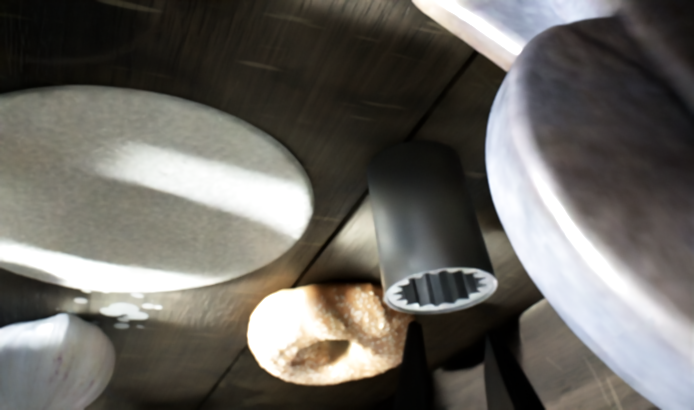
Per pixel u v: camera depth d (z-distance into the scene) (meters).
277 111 0.165
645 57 0.080
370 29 0.144
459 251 0.150
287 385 0.367
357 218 0.215
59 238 0.206
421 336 0.110
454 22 0.107
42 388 0.223
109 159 0.173
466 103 0.169
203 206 0.196
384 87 0.161
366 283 0.251
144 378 0.334
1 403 0.222
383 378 0.370
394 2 0.138
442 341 0.325
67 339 0.235
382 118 0.171
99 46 0.142
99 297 0.249
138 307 0.259
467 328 0.312
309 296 0.245
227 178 0.185
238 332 0.291
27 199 0.186
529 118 0.067
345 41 0.146
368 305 0.241
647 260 0.053
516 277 0.266
